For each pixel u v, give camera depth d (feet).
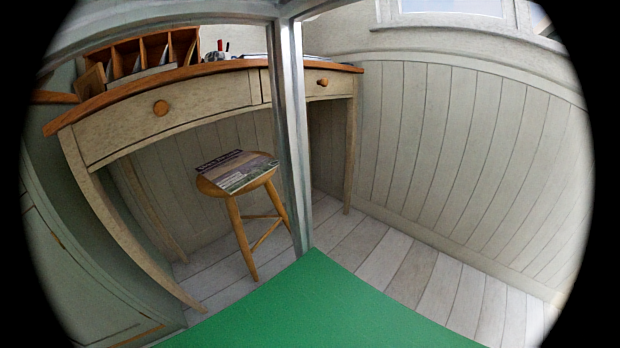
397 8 1.350
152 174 1.630
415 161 2.010
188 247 2.257
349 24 1.806
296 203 1.236
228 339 0.787
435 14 1.060
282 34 0.696
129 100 0.569
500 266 1.146
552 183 0.507
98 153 0.496
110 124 0.519
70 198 0.407
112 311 0.533
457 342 0.510
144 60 0.911
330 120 2.887
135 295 0.742
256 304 1.090
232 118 2.238
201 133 1.989
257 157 1.911
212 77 0.904
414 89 1.636
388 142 2.228
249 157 1.932
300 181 1.236
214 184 1.460
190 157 1.978
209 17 0.483
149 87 0.616
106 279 0.536
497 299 0.931
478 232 1.453
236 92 1.068
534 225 0.732
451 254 1.847
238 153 2.089
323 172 3.571
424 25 1.095
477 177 1.359
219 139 2.212
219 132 2.173
